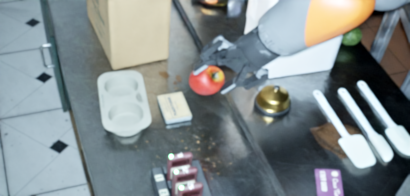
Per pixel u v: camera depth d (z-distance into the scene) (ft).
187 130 4.065
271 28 3.154
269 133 4.002
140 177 3.696
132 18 4.118
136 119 4.069
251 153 3.978
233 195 3.684
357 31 4.778
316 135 4.044
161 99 4.194
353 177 3.790
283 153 3.877
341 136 4.067
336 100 4.351
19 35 8.915
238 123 4.182
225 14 5.017
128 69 4.472
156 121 4.092
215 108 4.269
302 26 3.051
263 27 3.207
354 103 4.312
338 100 4.354
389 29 6.247
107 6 3.965
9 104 7.776
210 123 4.146
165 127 4.060
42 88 8.097
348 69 4.654
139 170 3.739
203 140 4.013
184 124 4.106
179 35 4.879
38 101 7.895
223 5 5.118
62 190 6.829
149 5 4.100
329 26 3.002
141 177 3.698
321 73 4.572
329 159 3.887
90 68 4.424
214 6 5.089
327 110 4.215
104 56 4.552
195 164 3.637
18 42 8.785
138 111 4.056
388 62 9.596
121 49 4.300
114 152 3.825
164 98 4.206
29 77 8.231
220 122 4.166
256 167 3.888
